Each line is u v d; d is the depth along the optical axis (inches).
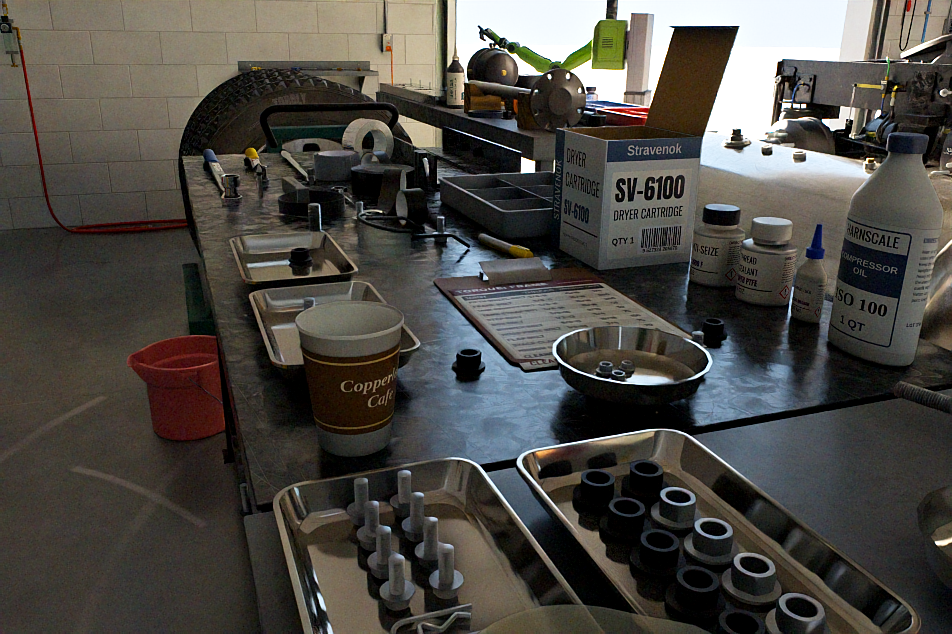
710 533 20.86
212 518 85.41
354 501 22.18
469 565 20.06
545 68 176.25
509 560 20.00
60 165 205.25
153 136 210.61
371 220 58.32
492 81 148.64
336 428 25.44
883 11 272.88
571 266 47.42
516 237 53.30
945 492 21.35
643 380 30.72
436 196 67.12
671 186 46.67
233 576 76.39
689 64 48.45
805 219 69.45
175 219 219.02
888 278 32.56
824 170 73.94
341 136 119.01
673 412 29.24
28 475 93.16
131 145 209.48
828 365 33.59
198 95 211.23
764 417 29.12
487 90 130.93
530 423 28.28
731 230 43.13
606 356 32.65
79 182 208.00
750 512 21.74
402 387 31.02
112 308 148.98
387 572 19.30
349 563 20.08
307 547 20.68
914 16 282.91
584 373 28.40
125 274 169.65
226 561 78.53
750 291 40.84
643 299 41.67
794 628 17.36
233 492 90.25
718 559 20.06
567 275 45.20
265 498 23.56
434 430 27.70
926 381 32.15
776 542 20.76
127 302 152.34
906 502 23.76
